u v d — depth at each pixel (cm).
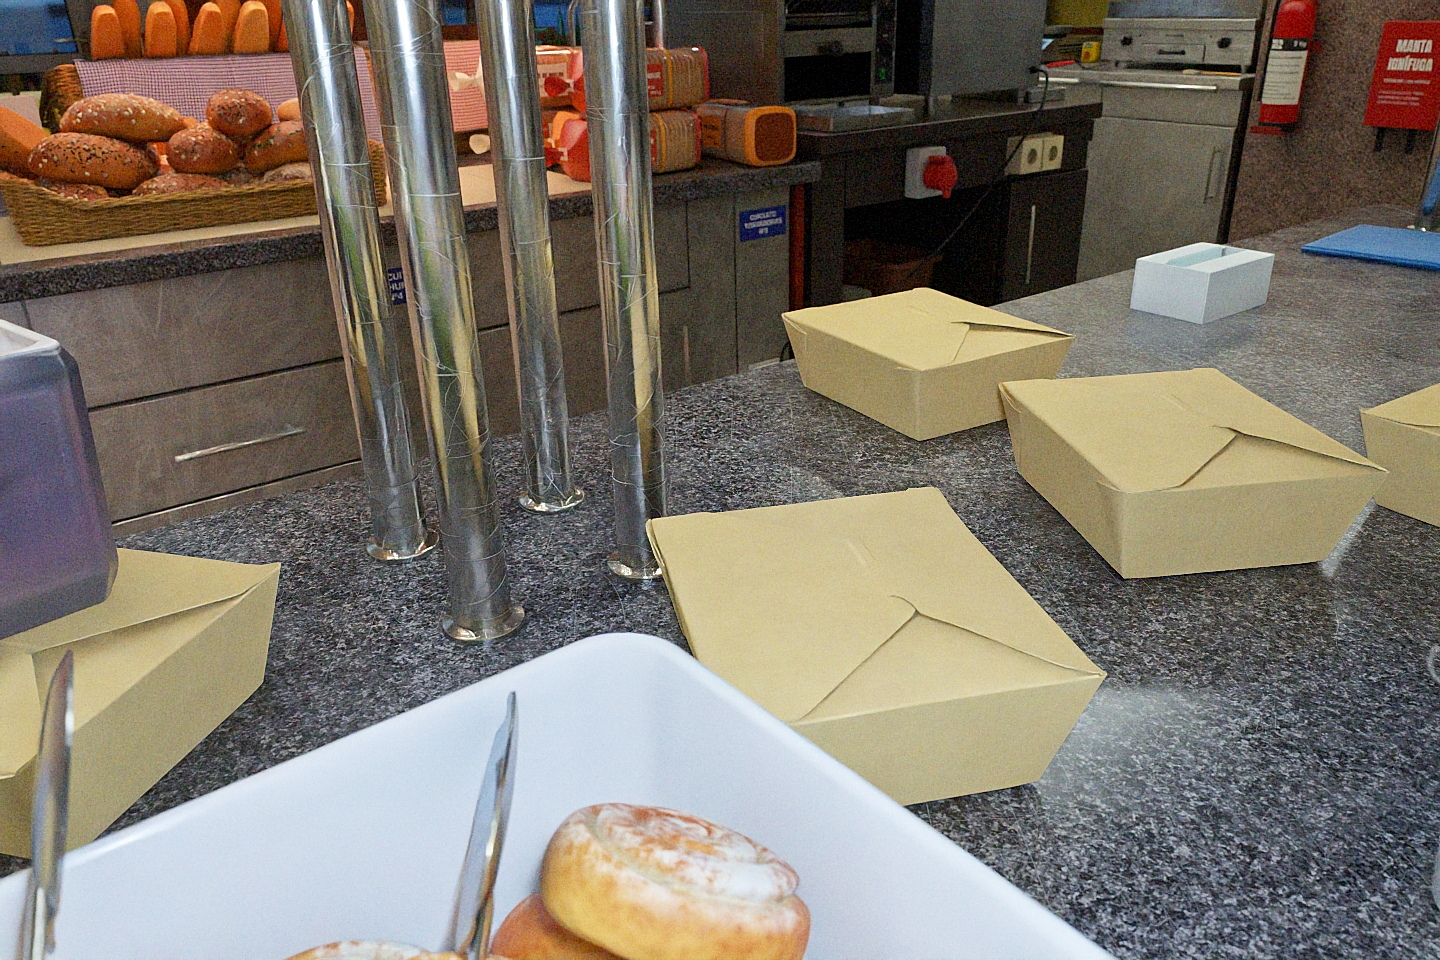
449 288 47.5
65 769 21.6
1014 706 40.2
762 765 29.2
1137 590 57.7
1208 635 53.6
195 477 172.8
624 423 56.4
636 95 50.0
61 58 544.6
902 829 25.1
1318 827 41.3
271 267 170.8
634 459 57.2
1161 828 41.4
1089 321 104.2
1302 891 38.4
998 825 41.8
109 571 45.8
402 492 61.3
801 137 232.5
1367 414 64.1
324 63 51.7
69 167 166.1
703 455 75.9
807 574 47.2
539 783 32.3
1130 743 46.1
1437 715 47.4
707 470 73.5
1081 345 97.3
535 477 67.4
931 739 40.4
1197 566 58.7
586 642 32.4
